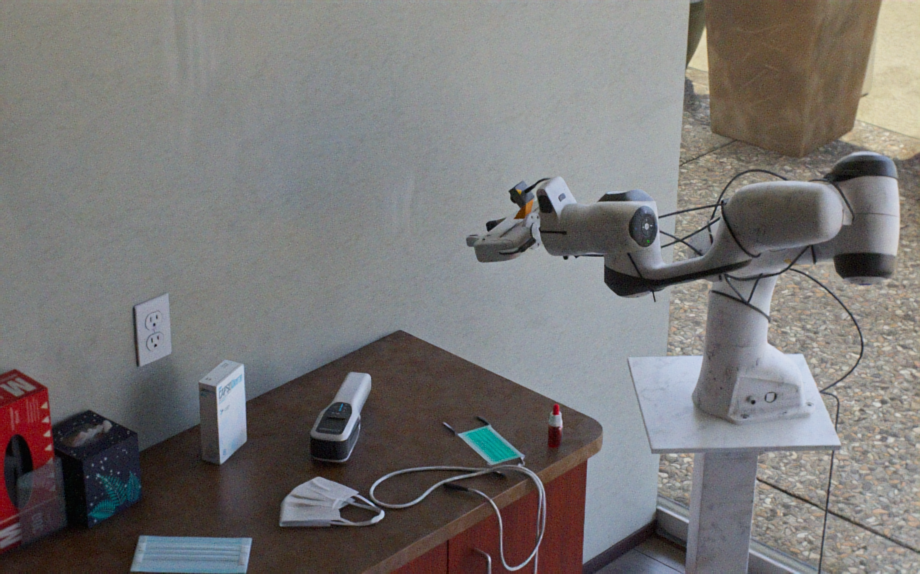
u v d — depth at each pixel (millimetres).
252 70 3324
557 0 3847
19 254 3090
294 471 3365
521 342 4118
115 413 3347
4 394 3070
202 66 3241
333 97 3485
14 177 3035
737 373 3671
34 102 3017
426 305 3855
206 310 3426
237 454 3410
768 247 3314
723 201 3337
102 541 3172
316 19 3394
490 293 3989
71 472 3179
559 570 3564
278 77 3373
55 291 3167
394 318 3798
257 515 3245
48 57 3009
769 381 3687
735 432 3661
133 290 3288
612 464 4520
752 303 3626
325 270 3613
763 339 3676
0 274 3075
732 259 3335
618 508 4599
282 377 3621
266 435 3467
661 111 4218
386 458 3405
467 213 3856
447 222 3821
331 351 3696
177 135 3249
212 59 3252
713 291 3664
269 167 3426
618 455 4527
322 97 3465
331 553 3152
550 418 3424
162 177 3255
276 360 3595
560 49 3902
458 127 3755
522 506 3414
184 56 3206
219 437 3357
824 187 3266
